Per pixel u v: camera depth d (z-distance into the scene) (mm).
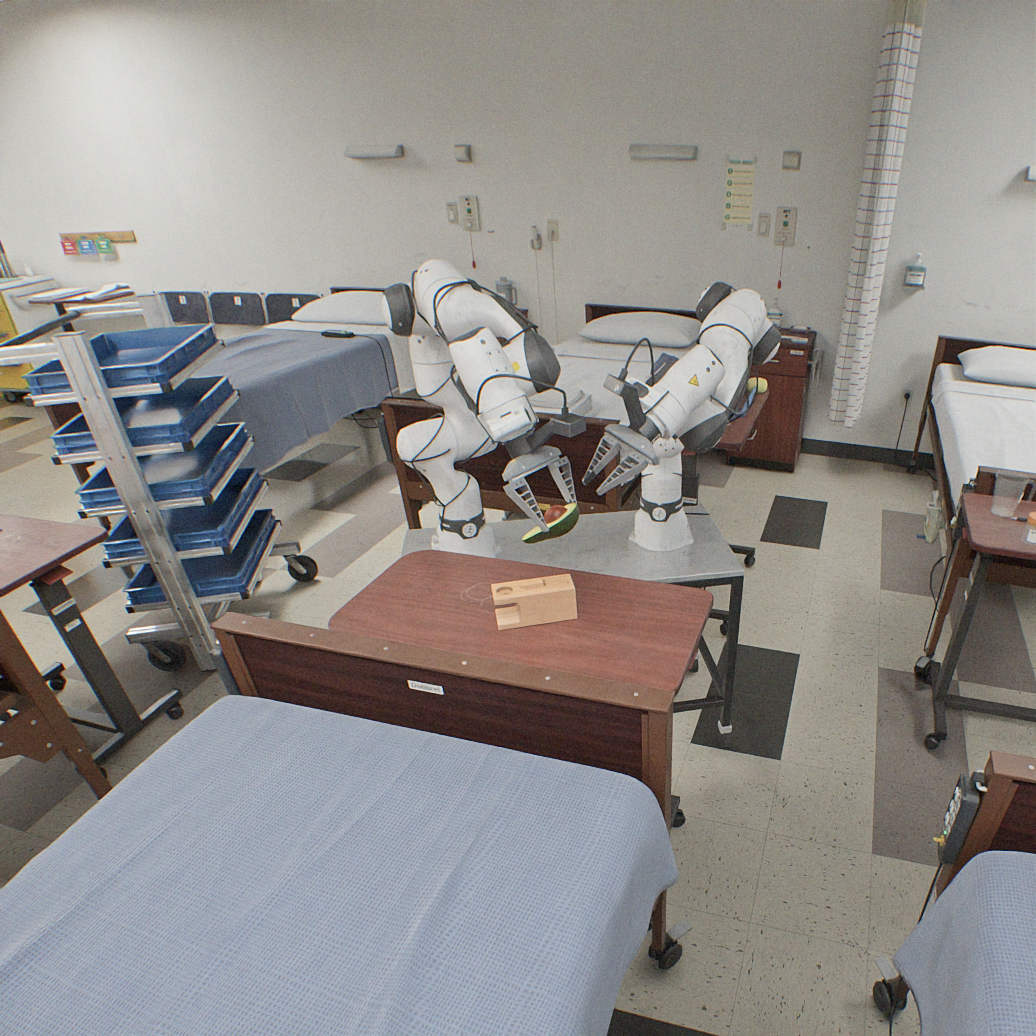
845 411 3819
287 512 3595
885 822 2045
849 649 2745
